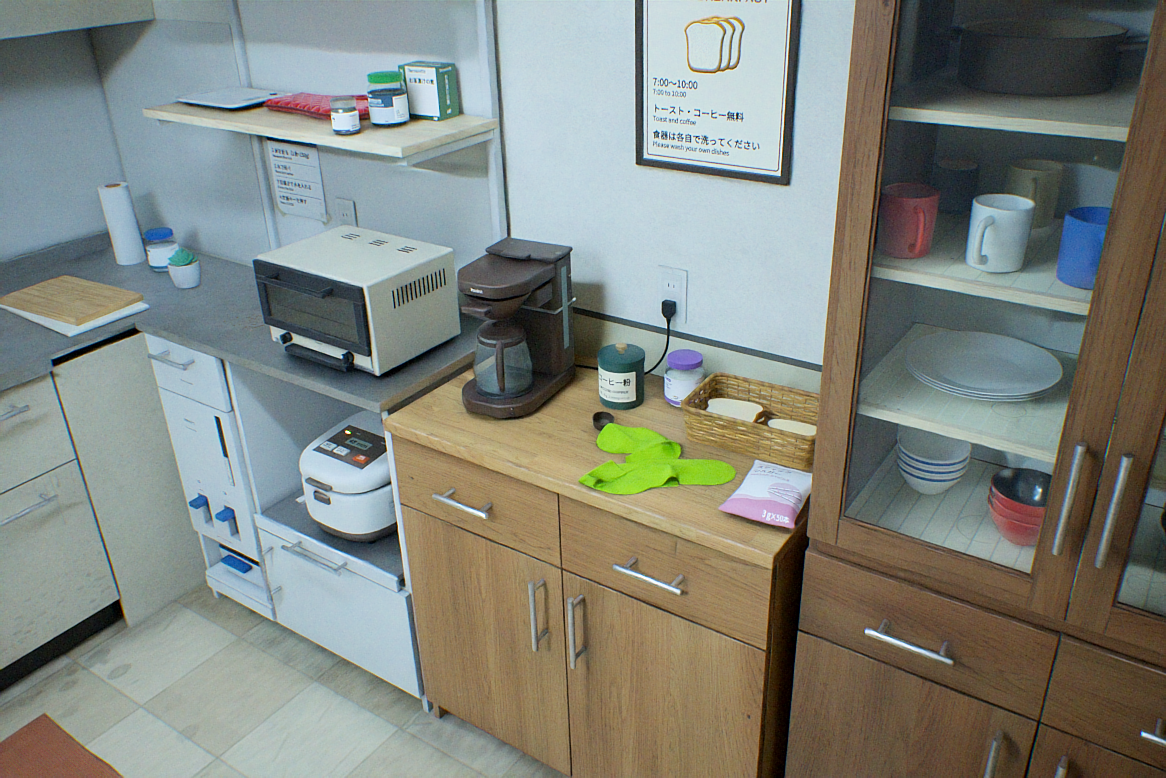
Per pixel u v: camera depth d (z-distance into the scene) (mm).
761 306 1956
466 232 2297
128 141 2982
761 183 1851
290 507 2515
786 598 1690
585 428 1951
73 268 2893
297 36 2359
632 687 1910
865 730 1681
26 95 2772
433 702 2355
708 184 1916
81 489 2514
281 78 2449
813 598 1631
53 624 2539
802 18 1686
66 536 2511
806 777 1807
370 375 2125
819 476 1529
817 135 1752
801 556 1704
